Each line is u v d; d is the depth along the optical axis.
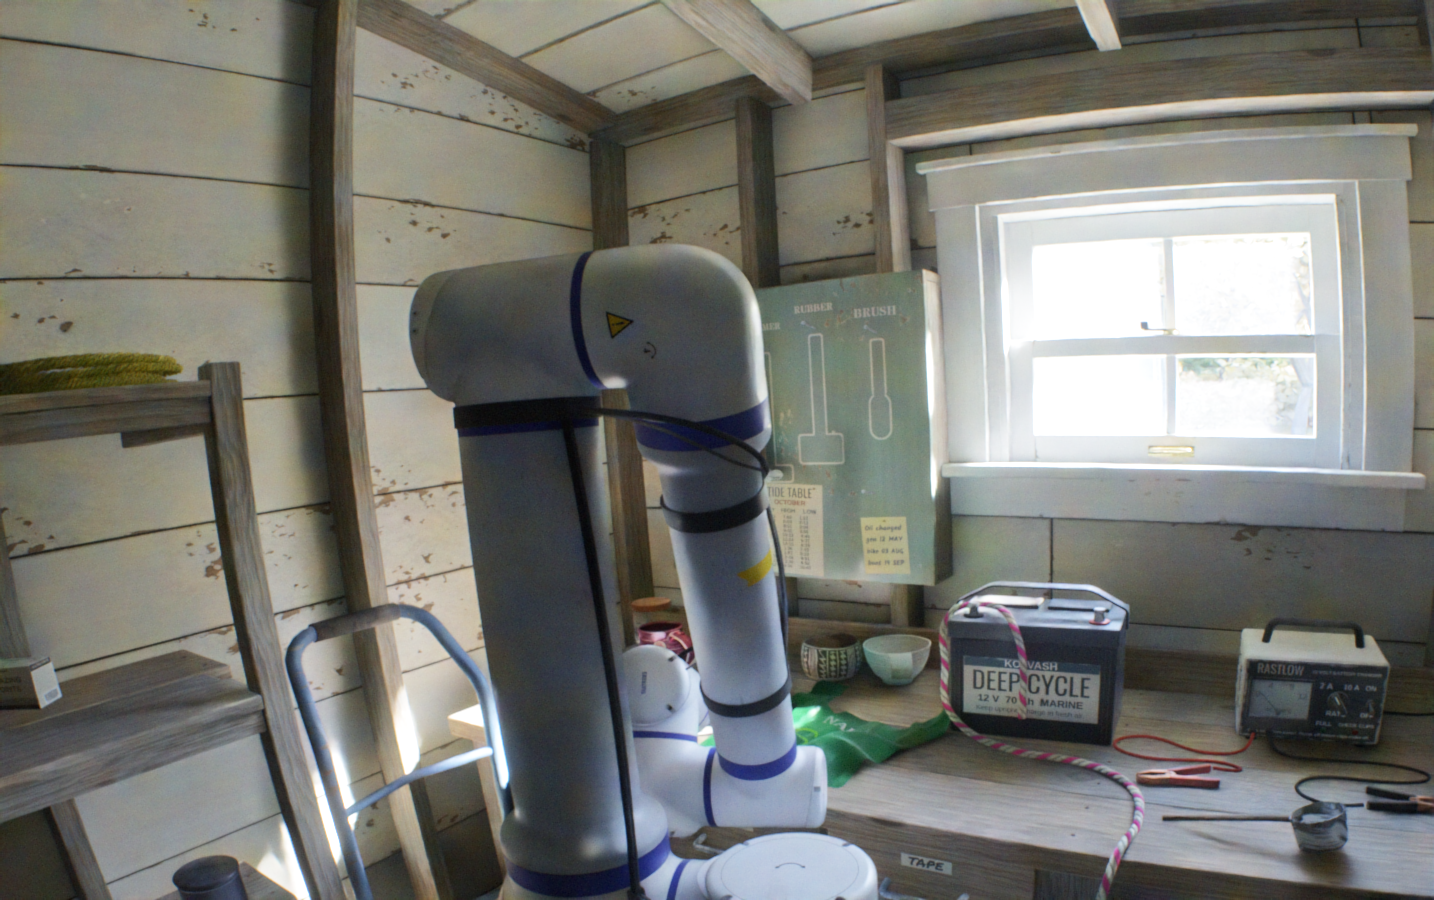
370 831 1.437
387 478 1.446
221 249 1.108
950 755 1.233
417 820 1.433
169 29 0.939
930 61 1.440
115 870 1.005
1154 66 1.205
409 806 1.433
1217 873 0.851
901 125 1.442
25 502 0.893
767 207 1.667
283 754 0.866
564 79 1.567
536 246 1.702
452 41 1.325
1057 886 0.984
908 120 1.433
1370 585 1.312
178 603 1.113
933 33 1.366
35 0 0.749
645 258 0.590
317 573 1.334
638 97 1.666
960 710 1.308
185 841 1.114
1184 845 0.916
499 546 0.637
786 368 1.660
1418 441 1.224
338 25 1.119
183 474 1.106
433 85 1.401
